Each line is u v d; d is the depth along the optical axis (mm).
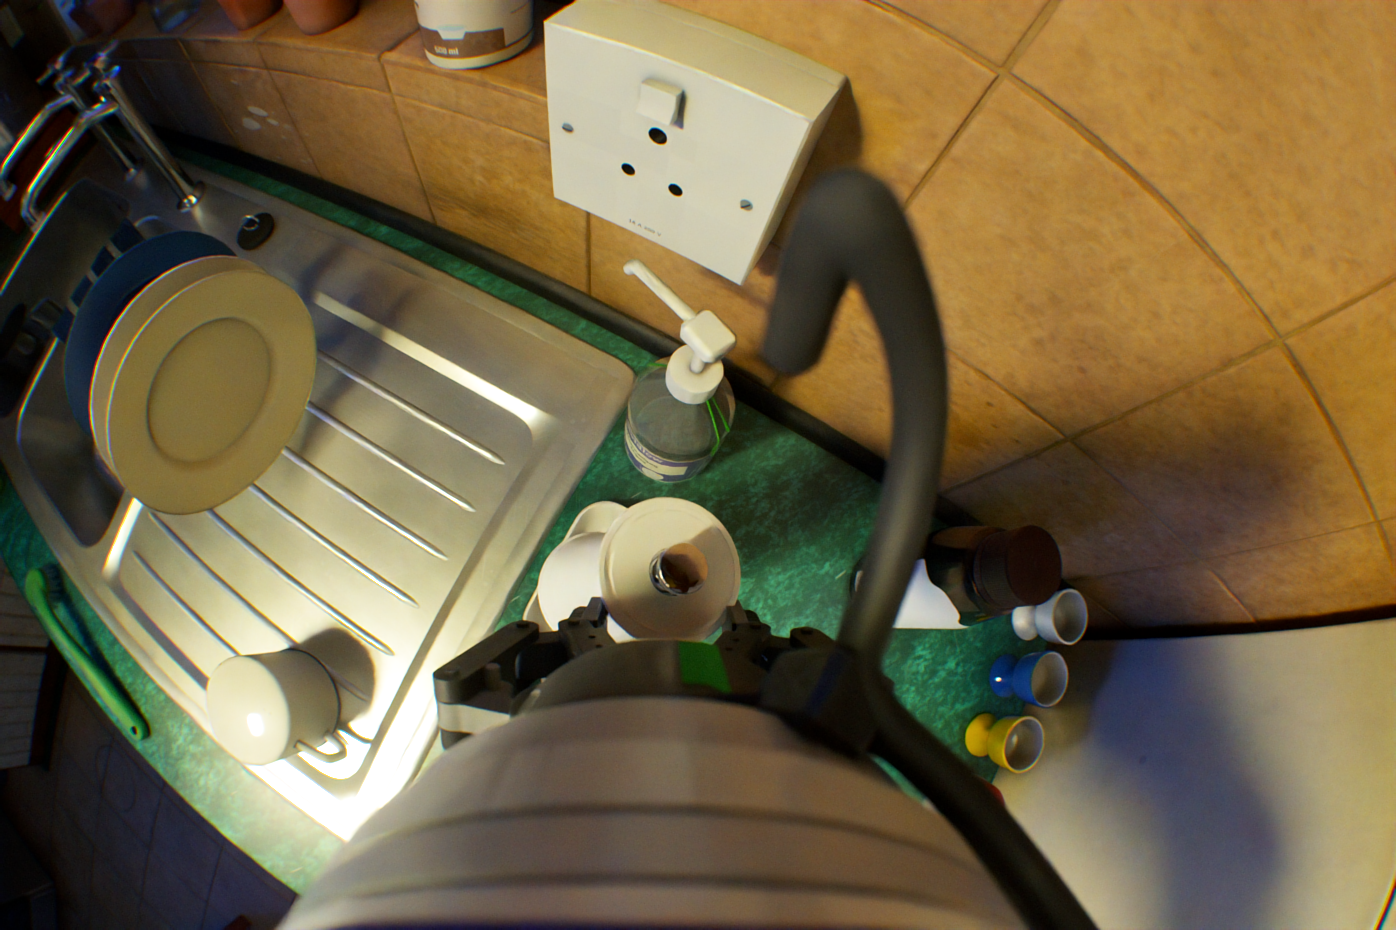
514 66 264
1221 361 182
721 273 278
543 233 397
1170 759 325
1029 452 344
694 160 212
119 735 996
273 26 258
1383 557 159
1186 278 164
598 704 69
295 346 353
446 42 233
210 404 305
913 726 68
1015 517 429
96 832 885
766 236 252
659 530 233
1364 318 98
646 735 60
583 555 285
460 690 148
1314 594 237
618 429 456
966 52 143
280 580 394
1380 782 115
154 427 262
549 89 200
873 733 69
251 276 276
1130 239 169
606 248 382
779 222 274
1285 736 221
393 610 406
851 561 462
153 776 999
